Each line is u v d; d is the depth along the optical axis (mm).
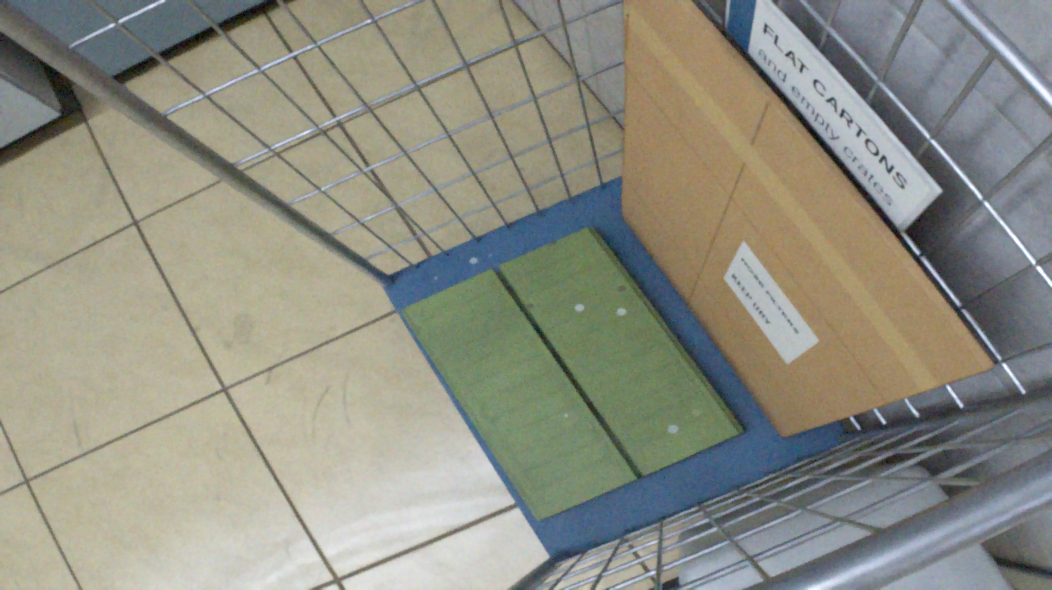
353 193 1518
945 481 396
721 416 1156
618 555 805
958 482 377
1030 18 396
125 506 1435
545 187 1469
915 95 554
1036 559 895
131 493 1439
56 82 1686
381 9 1609
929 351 585
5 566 1440
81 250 1577
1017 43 419
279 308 1484
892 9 508
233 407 1453
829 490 869
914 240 708
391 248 1196
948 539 282
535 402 1196
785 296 810
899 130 608
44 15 1346
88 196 1601
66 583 1416
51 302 1555
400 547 1352
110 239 1569
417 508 1364
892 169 518
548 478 1168
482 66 1546
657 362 1186
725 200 805
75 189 1610
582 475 1162
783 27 530
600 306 1217
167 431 1457
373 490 1382
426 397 1408
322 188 944
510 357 1217
